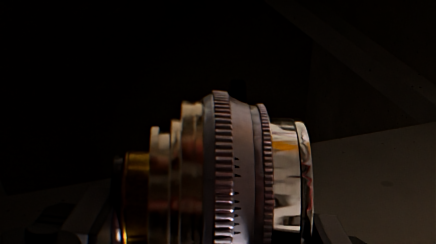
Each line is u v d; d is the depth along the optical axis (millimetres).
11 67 939
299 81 1219
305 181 151
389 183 539
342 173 544
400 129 631
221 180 141
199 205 141
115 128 1069
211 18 1065
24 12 913
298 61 1196
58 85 987
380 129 1088
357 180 537
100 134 1061
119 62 1019
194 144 144
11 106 965
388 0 1004
